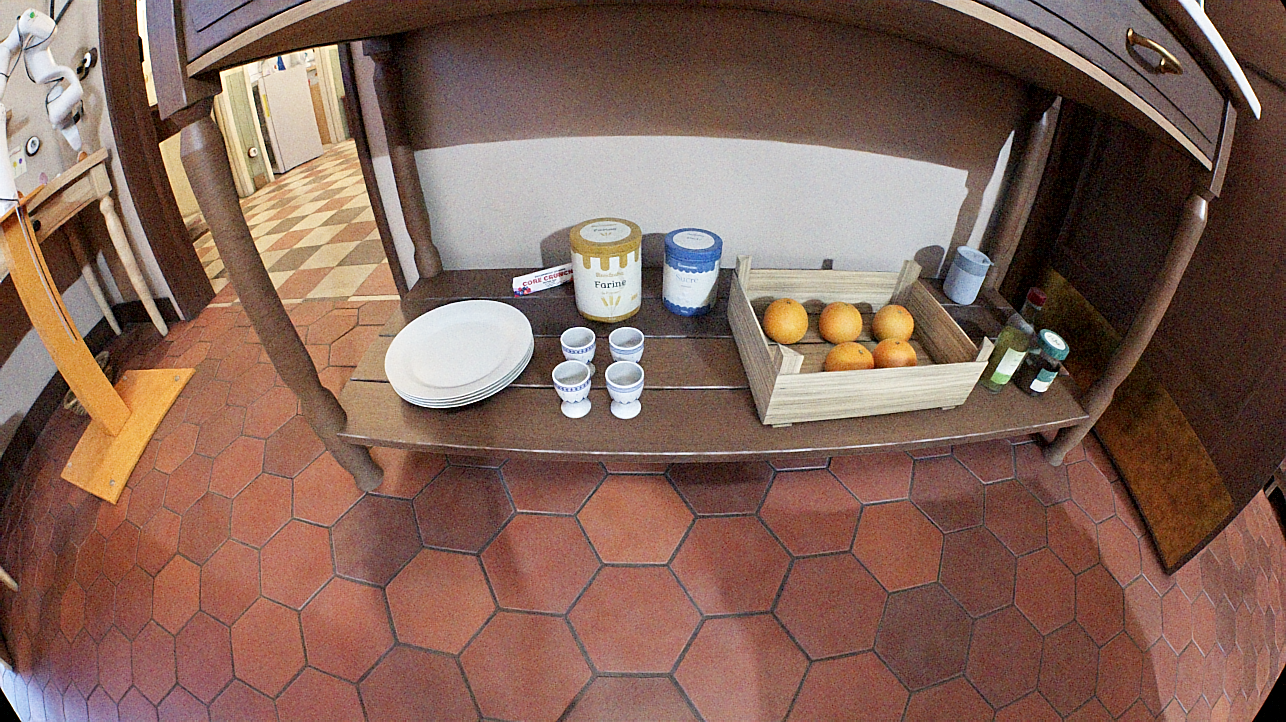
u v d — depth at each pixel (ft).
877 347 2.035
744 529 2.009
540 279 2.734
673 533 2.007
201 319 3.505
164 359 2.932
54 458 1.554
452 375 2.056
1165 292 1.172
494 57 2.224
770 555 1.887
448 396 1.863
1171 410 1.398
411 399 1.892
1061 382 2.021
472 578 1.783
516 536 1.978
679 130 2.538
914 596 1.615
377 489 2.130
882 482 2.166
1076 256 2.425
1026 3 0.631
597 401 2.041
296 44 1.119
